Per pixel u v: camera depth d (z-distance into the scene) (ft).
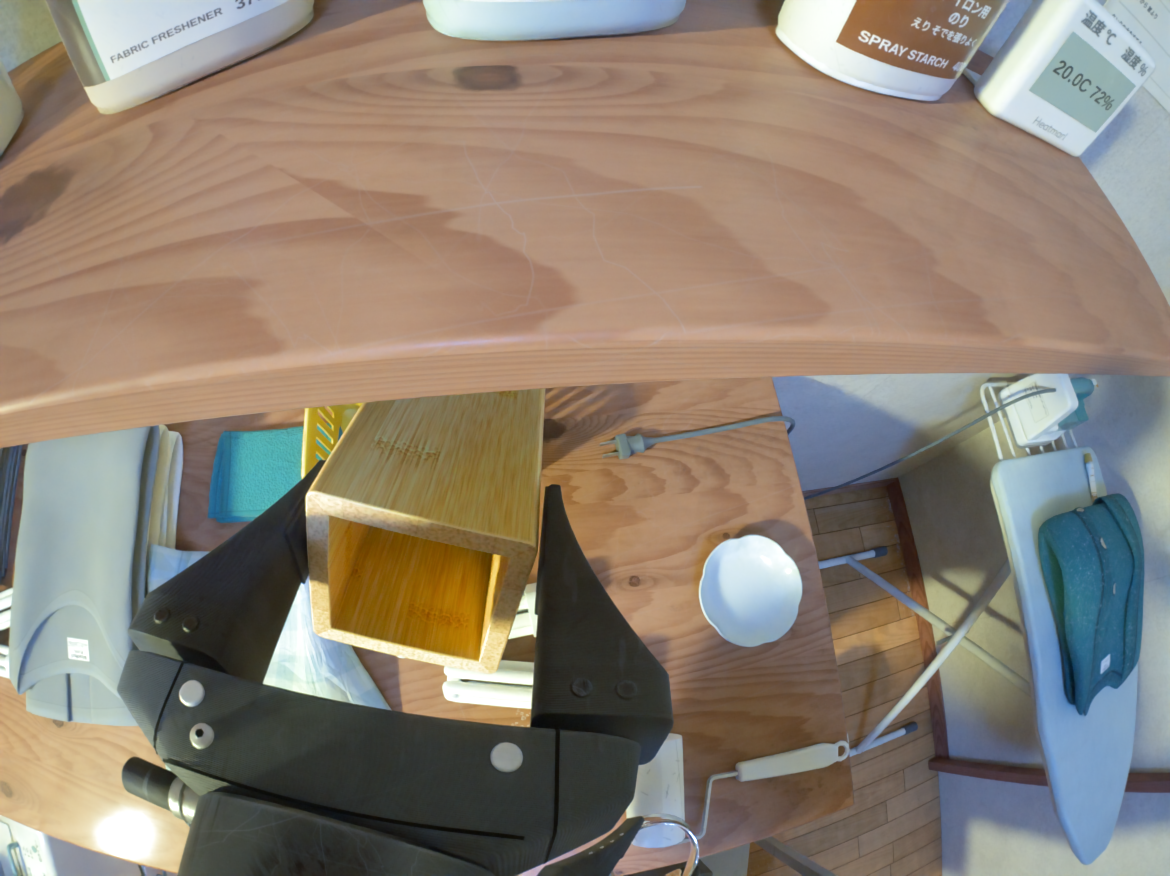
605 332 0.305
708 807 1.412
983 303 0.377
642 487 1.813
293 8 0.354
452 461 0.526
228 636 0.329
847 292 0.347
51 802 1.000
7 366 0.234
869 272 0.360
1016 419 2.285
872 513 4.854
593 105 0.384
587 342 0.306
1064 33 0.377
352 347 0.279
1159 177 0.962
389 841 0.210
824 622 1.730
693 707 1.575
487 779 0.260
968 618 2.808
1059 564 1.882
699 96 0.412
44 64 0.377
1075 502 2.213
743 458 1.907
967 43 0.401
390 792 0.243
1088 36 0.365
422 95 0.366
